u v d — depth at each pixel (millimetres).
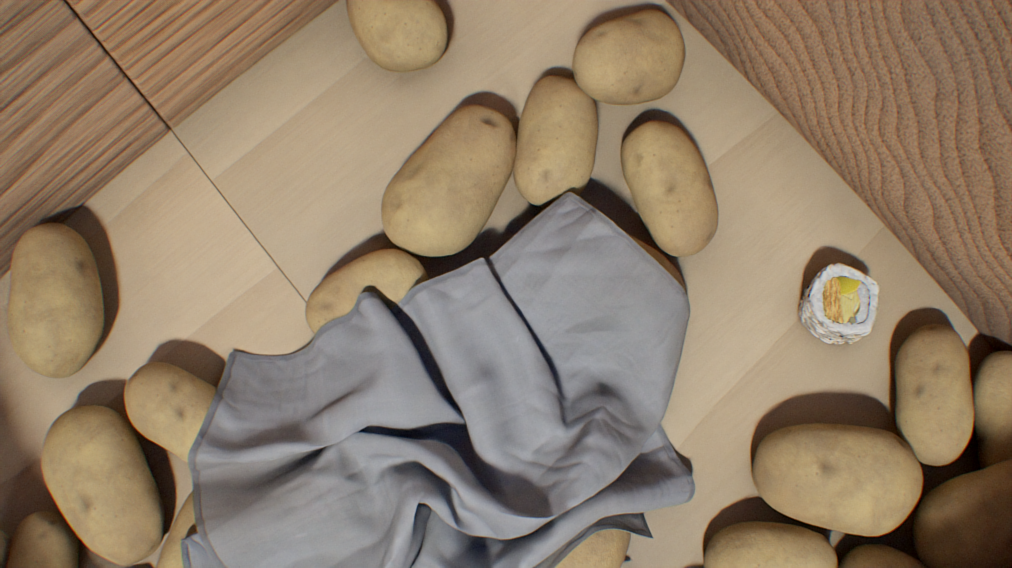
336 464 470
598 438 475
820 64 487
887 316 534
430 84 569
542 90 529
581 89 528
